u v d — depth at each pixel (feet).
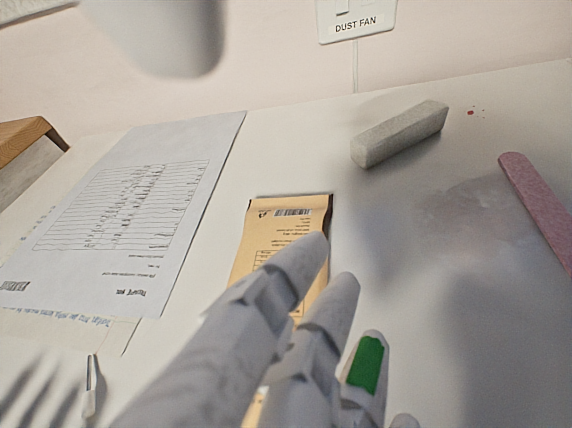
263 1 0.912
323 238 0.267
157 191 0.910
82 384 0.545
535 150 0.669
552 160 0.638
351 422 0.183
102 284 0.693
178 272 0.670
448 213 0.606
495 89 0.869
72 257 0.786
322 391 0.179
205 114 1.305
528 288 0.473
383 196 0.684
